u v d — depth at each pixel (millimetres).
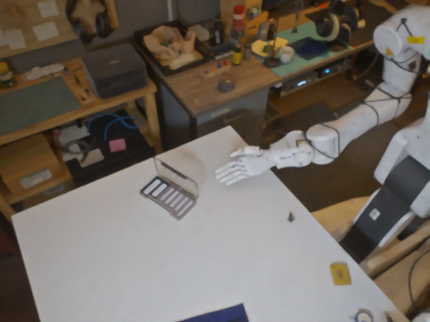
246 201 1192
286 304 976
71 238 1098
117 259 1055
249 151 1046
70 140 1919
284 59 1744
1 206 1649
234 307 965
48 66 1693
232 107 1717
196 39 1803
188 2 1912
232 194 1210
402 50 934
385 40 952
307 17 2053
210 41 1887
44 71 1660
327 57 1800
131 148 1886
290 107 2691
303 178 2253
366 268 1341
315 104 2533
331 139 1023
